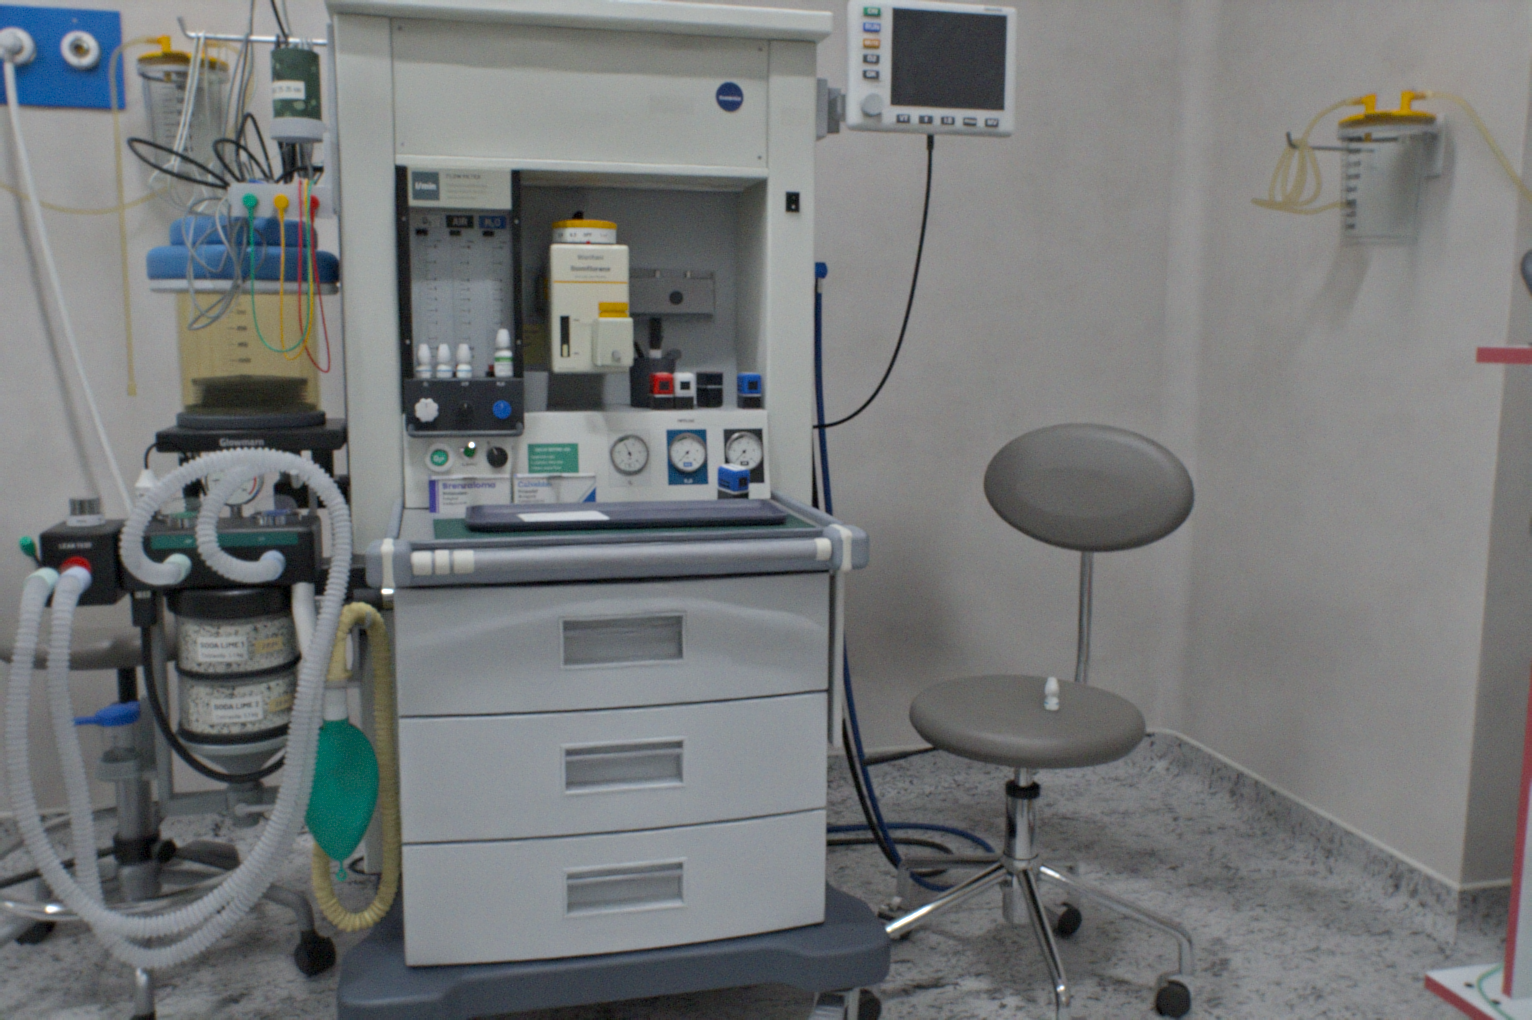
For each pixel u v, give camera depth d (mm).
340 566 1523
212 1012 1927
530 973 1604
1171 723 2984
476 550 1515
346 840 1586
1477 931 2170
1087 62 2750
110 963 2073
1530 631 2124
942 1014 1934
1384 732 2321
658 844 1632
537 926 1612
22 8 2264
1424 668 2223
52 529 1570
